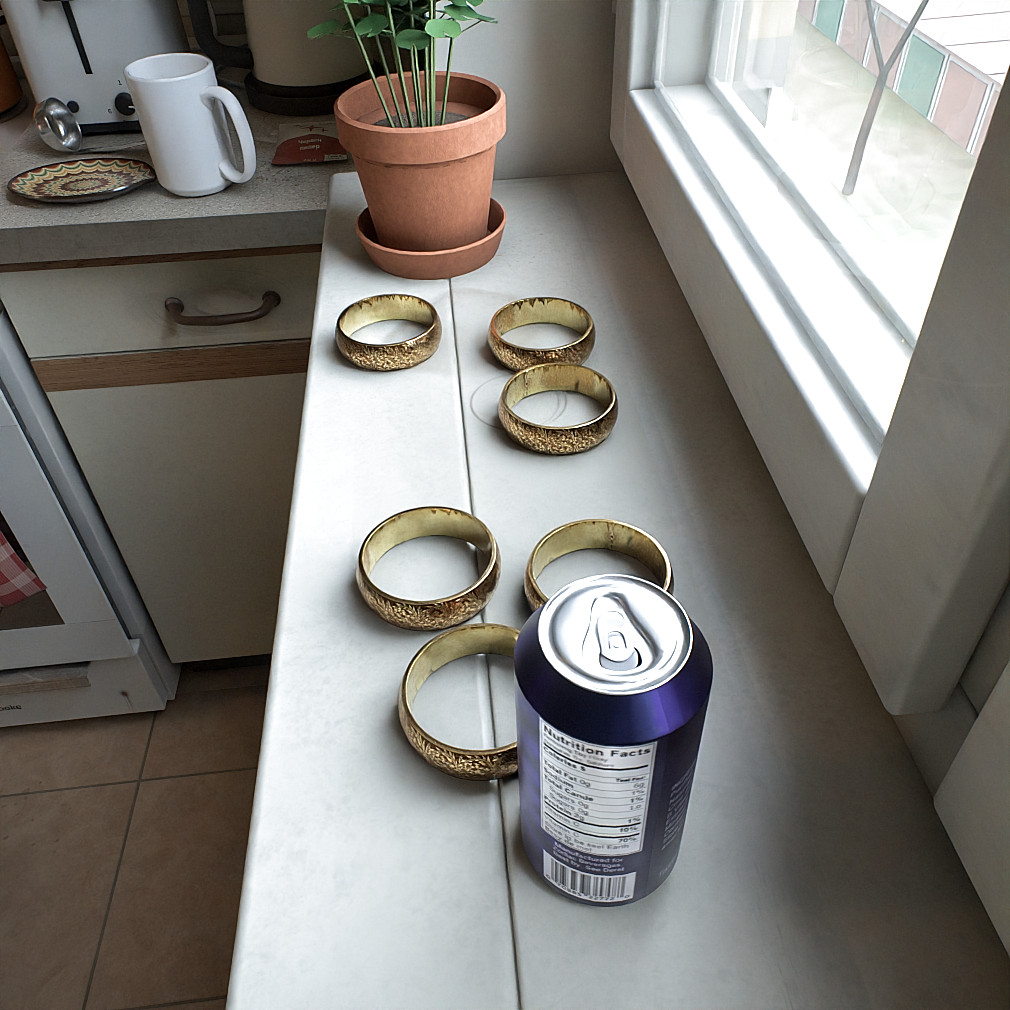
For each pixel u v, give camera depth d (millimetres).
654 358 581
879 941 313
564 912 323
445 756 351
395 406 552
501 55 732
